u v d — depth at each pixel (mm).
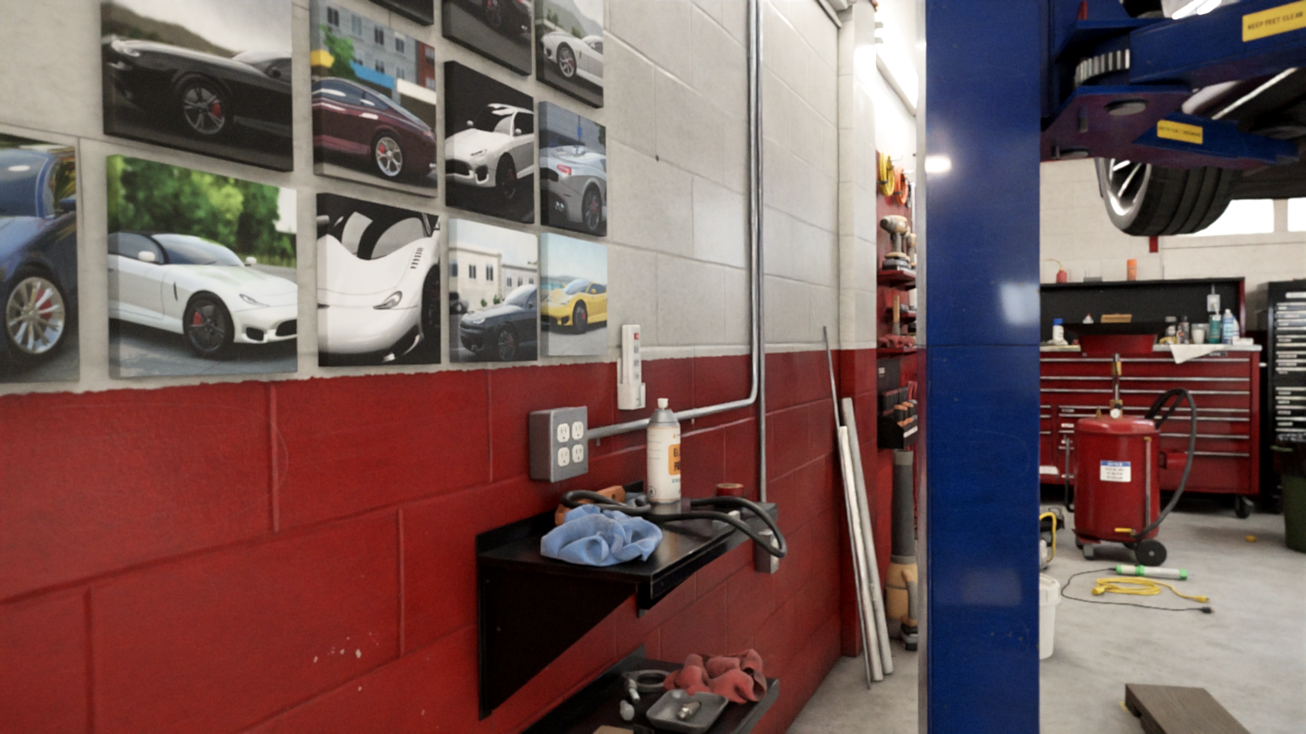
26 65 745
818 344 3073
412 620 1182
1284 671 3174
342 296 1045
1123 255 6682
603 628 1665
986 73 1535
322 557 1040
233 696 930
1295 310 6054
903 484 3570
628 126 1756
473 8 1272
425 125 1178
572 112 1525
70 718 779
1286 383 5819
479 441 1316
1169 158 1972
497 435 1357
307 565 1020
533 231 1447
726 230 2254
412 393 1182
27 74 746
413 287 1157
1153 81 1373
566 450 1450
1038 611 1541
